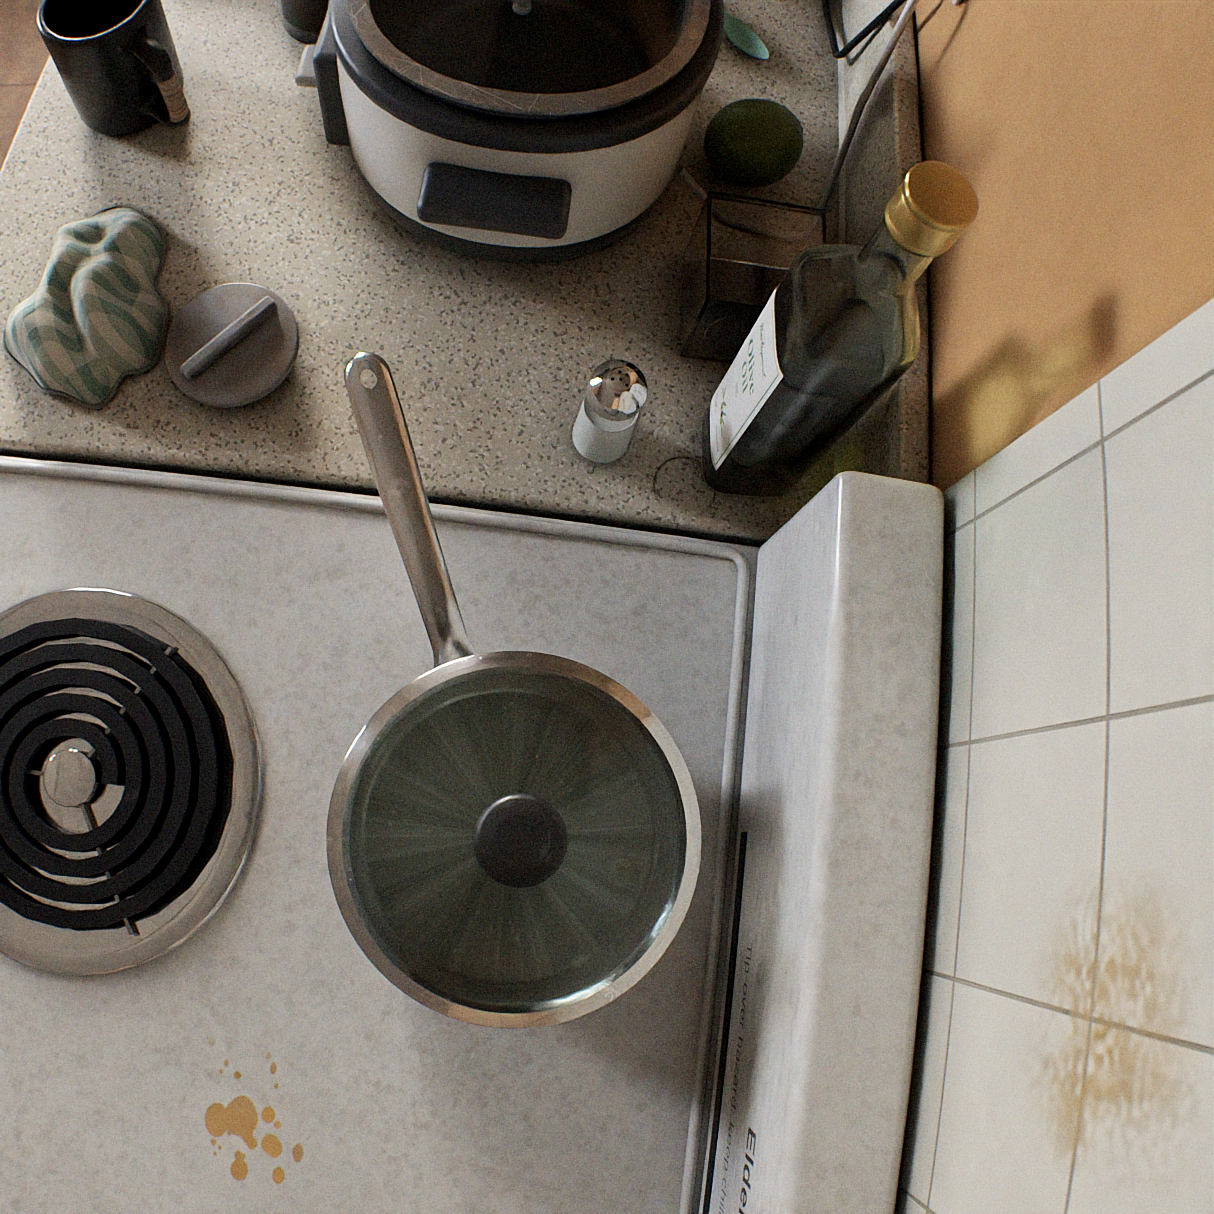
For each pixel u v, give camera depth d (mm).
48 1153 506
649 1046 564
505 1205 537
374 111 504
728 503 625
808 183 677
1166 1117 267
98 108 579
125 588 569
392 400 499
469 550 601
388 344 615
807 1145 421
